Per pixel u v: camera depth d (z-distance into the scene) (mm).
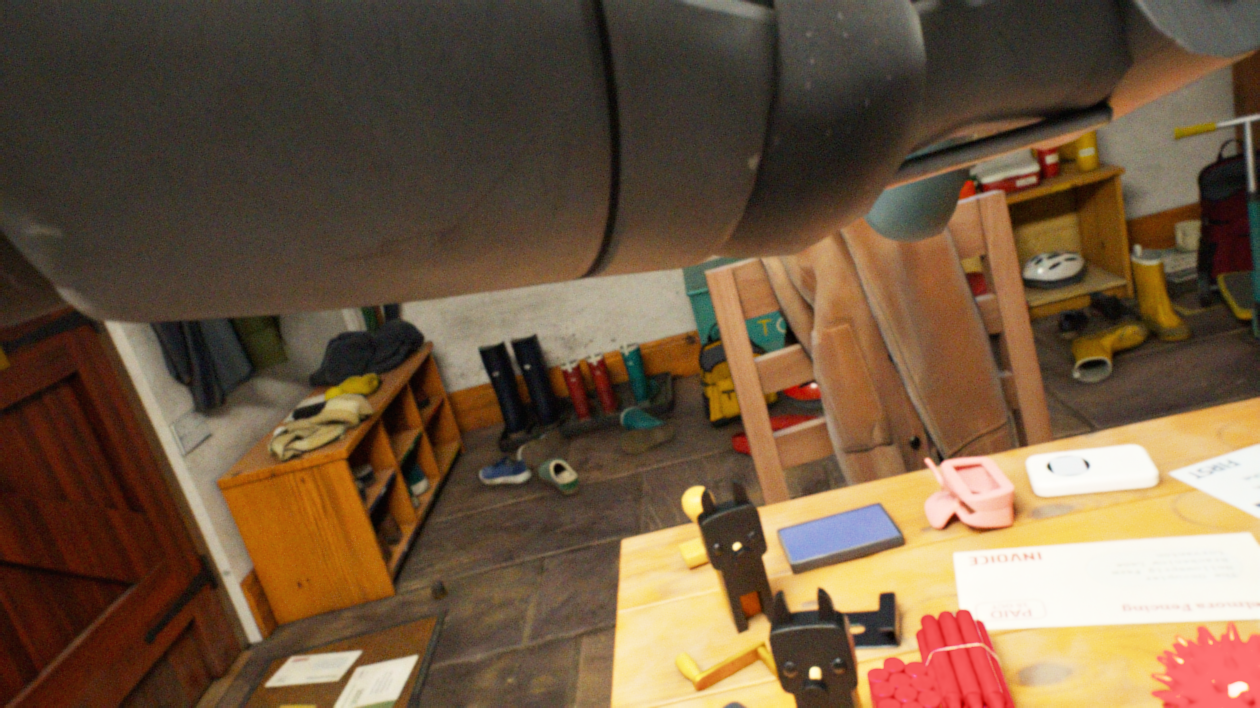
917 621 771
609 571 2510
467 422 3917
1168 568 756
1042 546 825
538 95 53
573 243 62
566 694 2063
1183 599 719
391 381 3133
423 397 3487
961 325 1202
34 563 2019
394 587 2718
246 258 53
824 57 65
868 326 1181
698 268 3589
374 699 2230
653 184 61
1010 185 3310
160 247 51
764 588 809
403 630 2502
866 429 1213
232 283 55
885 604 771
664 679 785
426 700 2188
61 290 53
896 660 576
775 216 70
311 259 54
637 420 3337
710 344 3236
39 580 2050
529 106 53
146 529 2373
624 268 70
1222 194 3257
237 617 2651
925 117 76
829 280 1178
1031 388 1286
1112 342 2939
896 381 1213
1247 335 2874
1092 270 3537
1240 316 2835
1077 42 81
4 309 55
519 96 52
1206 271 3241
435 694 2200
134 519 2339
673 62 57
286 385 3183
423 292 63
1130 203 3643
